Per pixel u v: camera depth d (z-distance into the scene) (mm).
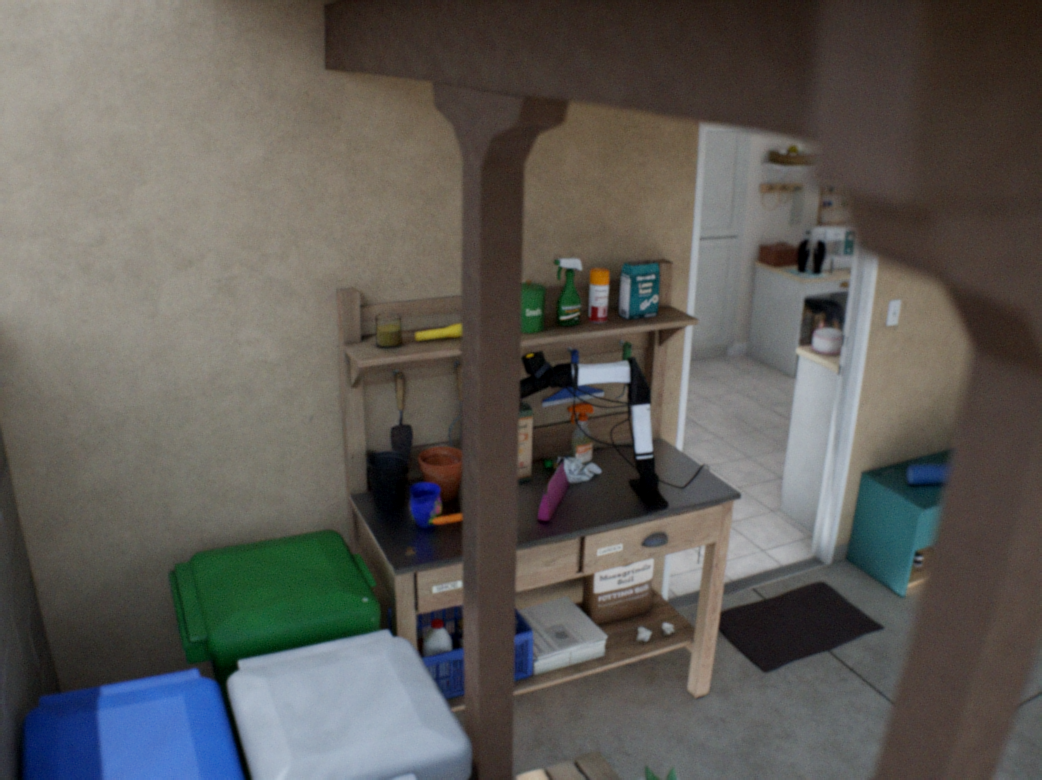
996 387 719
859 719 3269
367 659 2217
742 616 3907
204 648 2324
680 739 3192
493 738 2115
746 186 6761
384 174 2830
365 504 2985
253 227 2708
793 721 3272
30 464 2624
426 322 3047
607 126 3100
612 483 3171
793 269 6765
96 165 2456
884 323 3970
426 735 1974
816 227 6793
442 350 2835
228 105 2564
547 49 1366
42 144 2372
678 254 3385
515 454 1887
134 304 2624
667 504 3011
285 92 2622
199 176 2592
